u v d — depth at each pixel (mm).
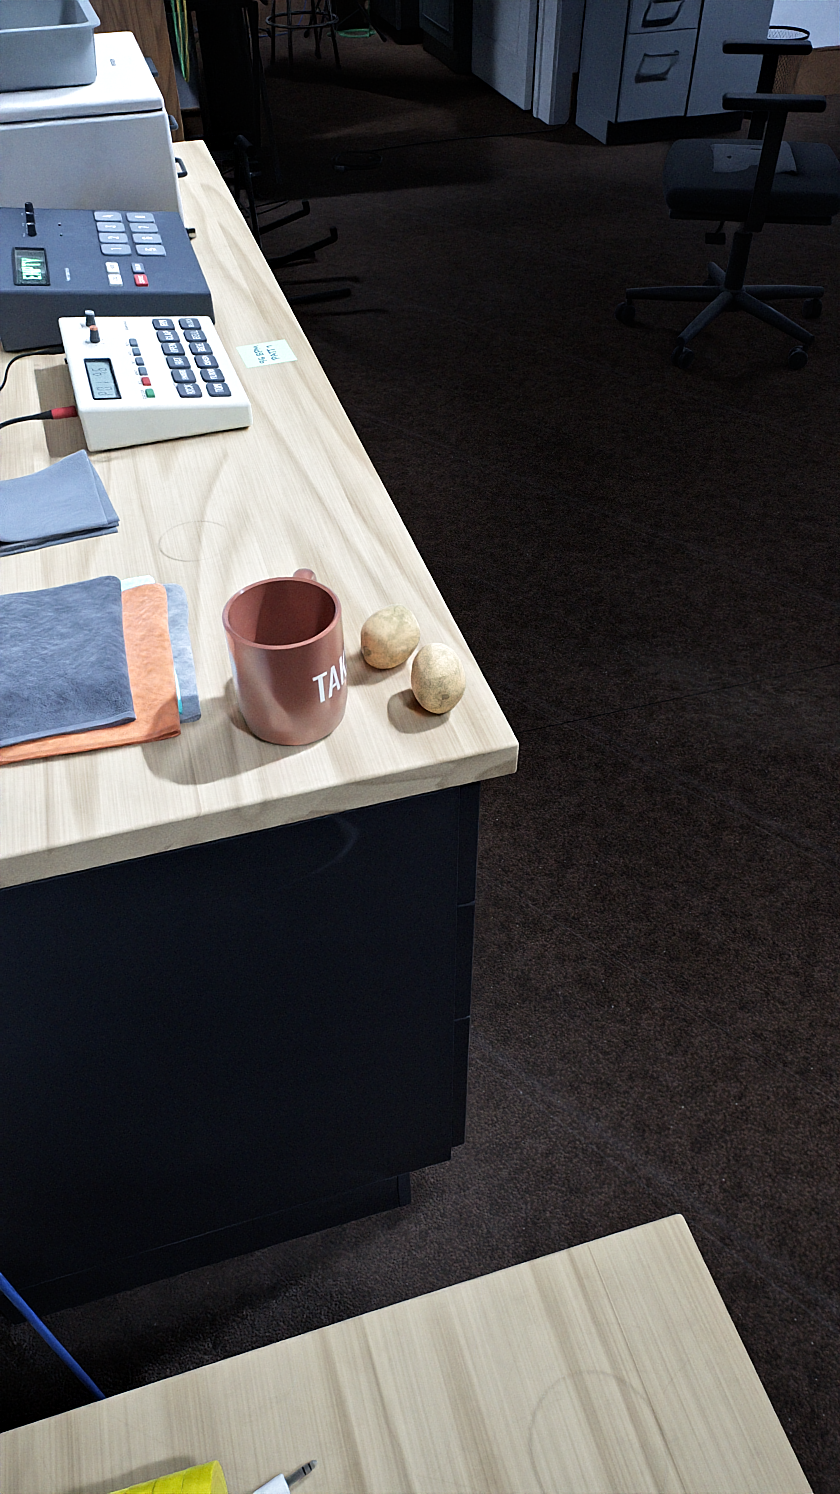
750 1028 1432
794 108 2374
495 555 2252
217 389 1077
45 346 1229
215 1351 1160
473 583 2180
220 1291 1204
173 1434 452
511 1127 1337
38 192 1425
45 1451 449
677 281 3314
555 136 4458
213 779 730
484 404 2748
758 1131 1329
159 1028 867
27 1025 813
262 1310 1189
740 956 1515
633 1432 450
